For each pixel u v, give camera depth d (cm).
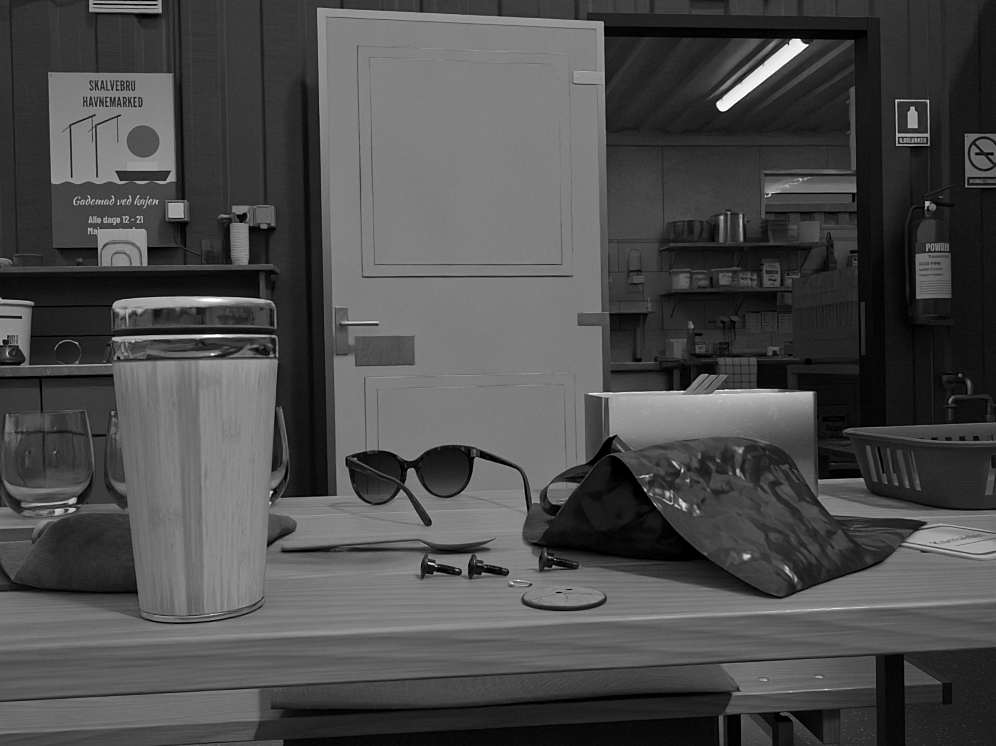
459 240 324.6
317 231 332.4
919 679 125.6
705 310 652.7
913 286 340.2
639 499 61.2
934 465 79.9
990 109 356.6
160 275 321.0
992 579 55.4
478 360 326.7
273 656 47.2
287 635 47.3
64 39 323.3
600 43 333.7
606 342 335.1
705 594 53.2
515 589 55.3
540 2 339.1
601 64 333.8
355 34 318.0
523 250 328.8
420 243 322.1
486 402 326.8
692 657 49.3
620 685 117.9
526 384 329.5
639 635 49.1
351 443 318.9
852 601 51.1
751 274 643.3
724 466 61.8
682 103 582.7
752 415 85.5
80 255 324.6
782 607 50.2
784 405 85.8
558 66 330.7
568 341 332.6
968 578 55.7
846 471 663.9
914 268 339.6
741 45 469.7
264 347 50.9
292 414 330.5
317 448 333.2
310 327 331.9
